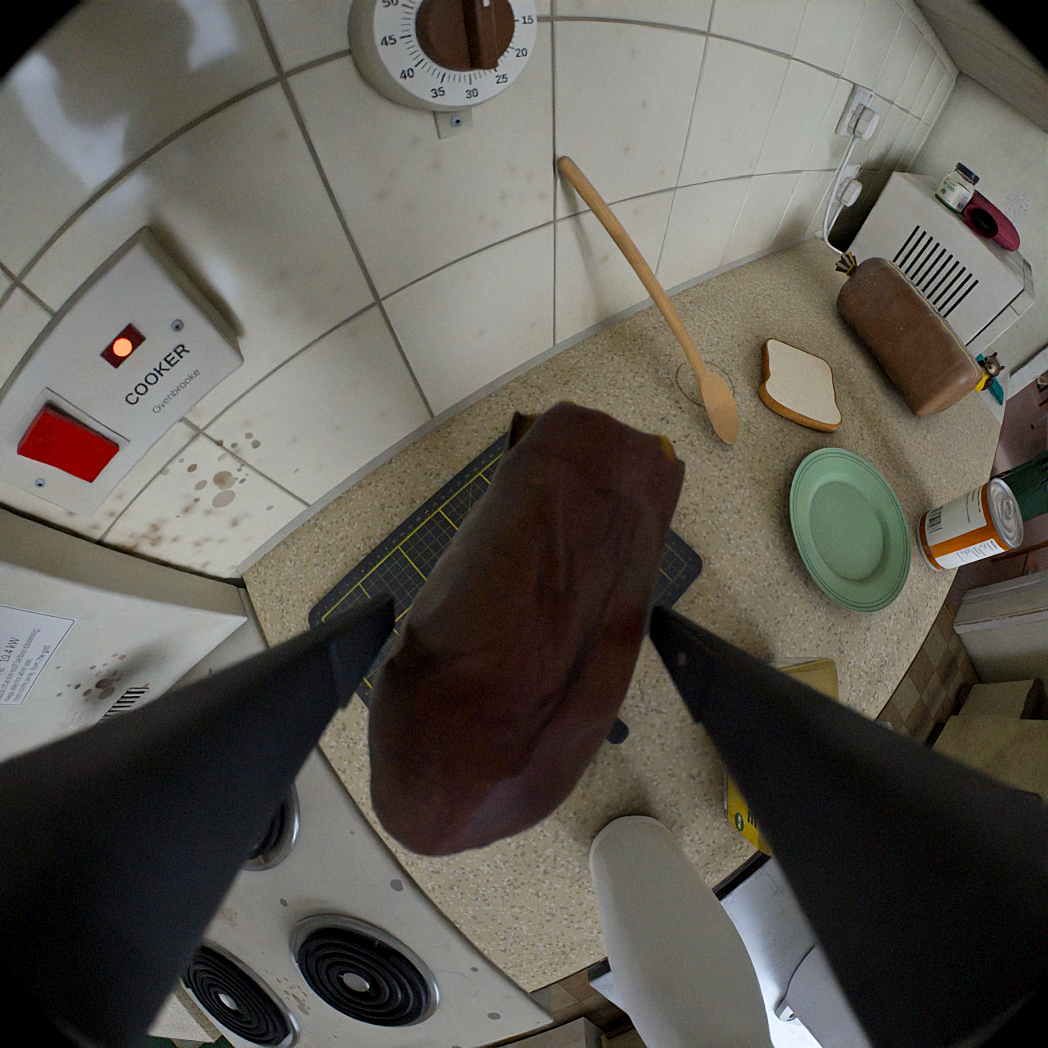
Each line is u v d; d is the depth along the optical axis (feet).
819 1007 0.360
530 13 0.258
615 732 0.834
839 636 0.915
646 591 0.330
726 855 0.744
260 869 0.771
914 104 0.678
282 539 1.104
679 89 0.533
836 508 1.022
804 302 1.358
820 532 1.001
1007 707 2.138
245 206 0.379
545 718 0.234
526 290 0.957
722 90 0.557
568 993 2.381
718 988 0.223
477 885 0.761
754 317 1.317
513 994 0.641
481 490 1.108
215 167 0.294
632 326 1.303
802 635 0.928
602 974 0.633
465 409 1.212
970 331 1.136
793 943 0.583
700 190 0.913
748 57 0.455
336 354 0.759
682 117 0.620
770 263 1.454
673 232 1.049
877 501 1.001
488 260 0.796
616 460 0.316
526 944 0.687
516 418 0.418
